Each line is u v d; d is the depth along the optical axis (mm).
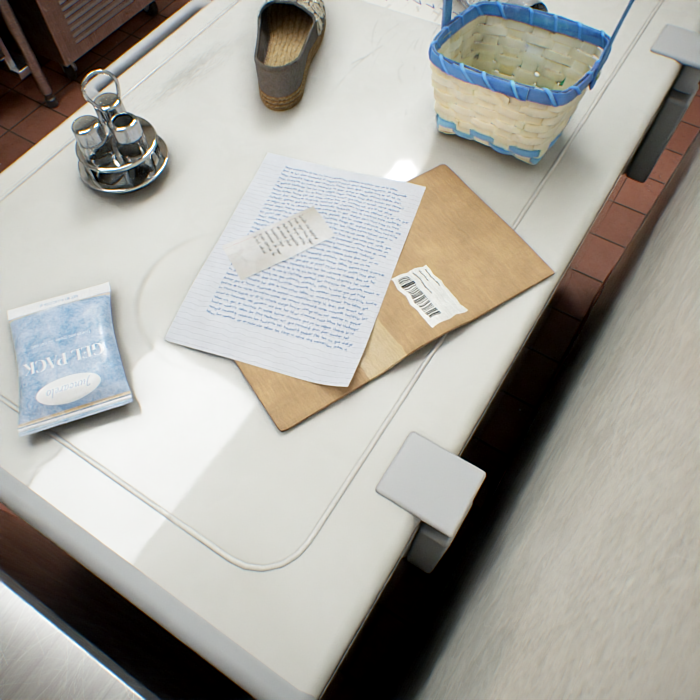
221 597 531
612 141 790
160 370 640
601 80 848
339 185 757
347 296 668
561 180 759
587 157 777
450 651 567
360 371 628
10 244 725
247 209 742
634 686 158
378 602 666
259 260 697
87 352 620
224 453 594
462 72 683
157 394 626
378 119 818
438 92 737
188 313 668
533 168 770
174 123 821
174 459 592
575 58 746
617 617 196
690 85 895
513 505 742
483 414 680
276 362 635
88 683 465
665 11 921
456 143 794
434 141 796
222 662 507
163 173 777
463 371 633
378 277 676
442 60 693
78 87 2170
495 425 1522
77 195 761
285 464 588
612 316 832
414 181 756
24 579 589
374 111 826
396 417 609
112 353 625
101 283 696
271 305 668
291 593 531
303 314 662
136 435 605
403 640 1291
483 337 652
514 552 510
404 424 606
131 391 629
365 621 598
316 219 719
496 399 860
